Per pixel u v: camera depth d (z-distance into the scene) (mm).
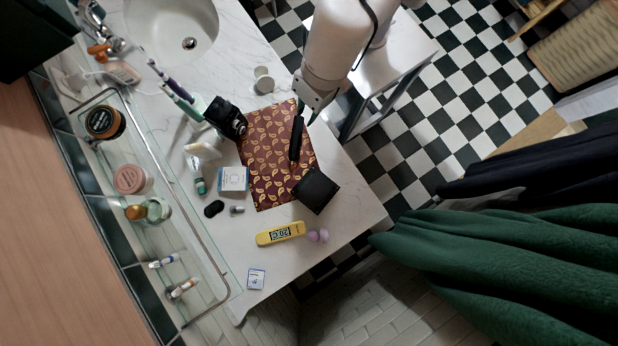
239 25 853
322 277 1550
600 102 1472
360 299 984
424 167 1667
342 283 1275
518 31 1720
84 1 653
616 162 482
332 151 791
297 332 1028
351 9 278
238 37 846
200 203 759
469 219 630
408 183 1649
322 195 738
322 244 748
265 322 814
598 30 1359
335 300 1124
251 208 760
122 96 509
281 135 794
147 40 979
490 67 1793
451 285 612
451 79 1770
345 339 782
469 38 1826
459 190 995
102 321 338
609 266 292
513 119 1734
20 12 342
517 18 1866
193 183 768
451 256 519
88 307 332
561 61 1622
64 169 435
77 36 741
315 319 1060
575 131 1732
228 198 763
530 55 1773
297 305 1286
